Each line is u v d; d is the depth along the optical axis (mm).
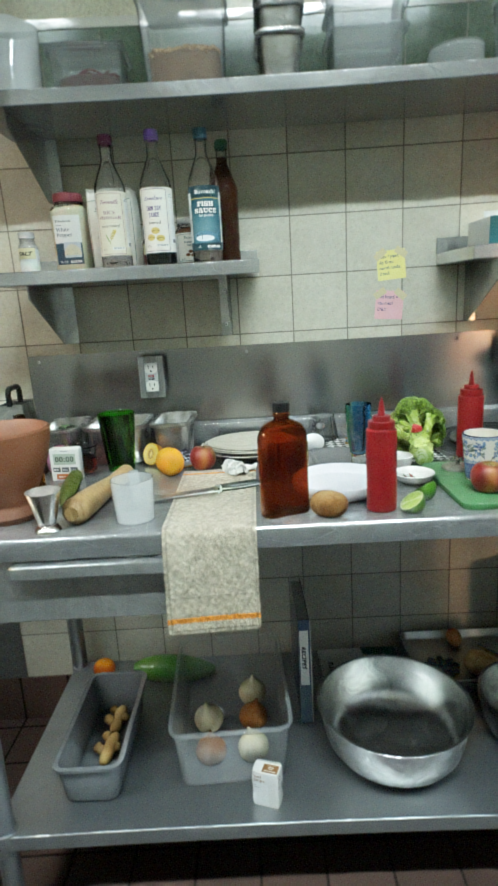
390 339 1650
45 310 1481
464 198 1563
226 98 1280
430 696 1523
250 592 1070
